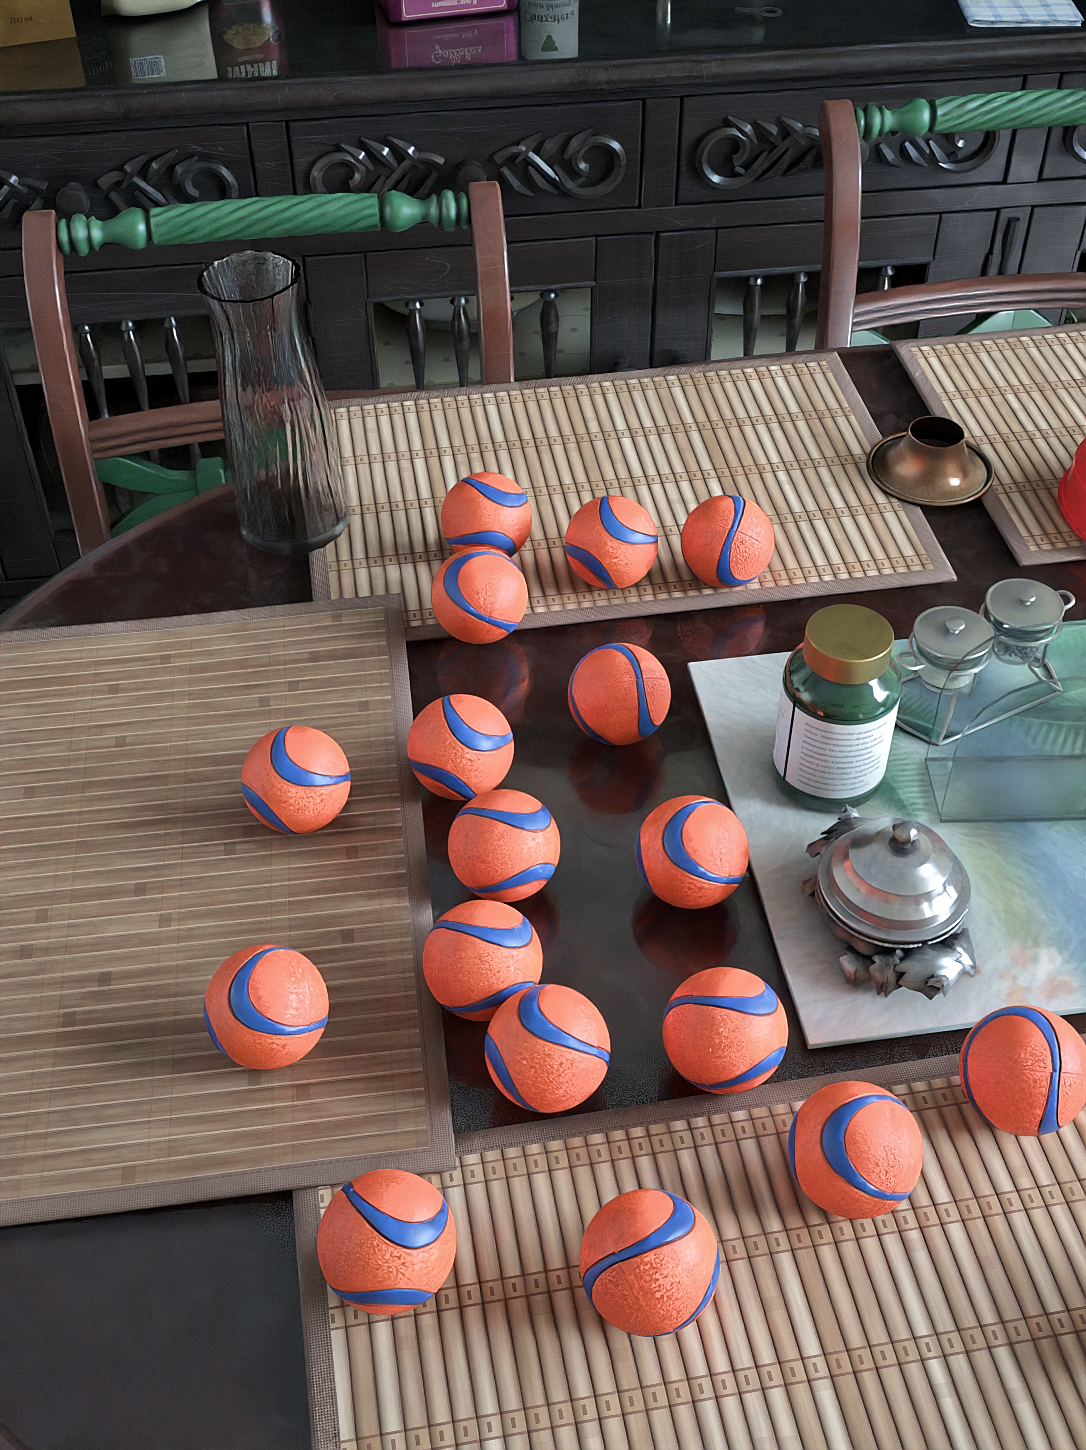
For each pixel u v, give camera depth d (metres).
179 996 0.902
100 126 1.753
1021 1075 0.795
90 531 1.494
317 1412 0.738
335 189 1.834
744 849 0.919
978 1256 0.789
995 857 0.963
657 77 1.764
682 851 0.904
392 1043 0.879
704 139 1.839
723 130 1.834
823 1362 0.752
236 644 1.108
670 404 1.312
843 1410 0.736
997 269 2.011
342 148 1.797
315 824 0.961
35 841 0.984
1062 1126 0.810
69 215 1.783
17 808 1.003
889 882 0.873
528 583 1.153
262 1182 0.817
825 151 1.538
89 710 1.065
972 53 1.791
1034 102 1.547
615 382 1.335
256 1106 0.851
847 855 0.895
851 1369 0.750
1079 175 1.937
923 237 1.969
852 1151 0.764
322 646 1.103
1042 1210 0.806
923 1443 0.726
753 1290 0.777
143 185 1.797
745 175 1.875
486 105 1.789
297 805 0.946
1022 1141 0.833
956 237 1.974
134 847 0.980
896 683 0.939
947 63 1.794
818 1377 0.747
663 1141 0.835
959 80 1.838
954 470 1.217
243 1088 0.859
